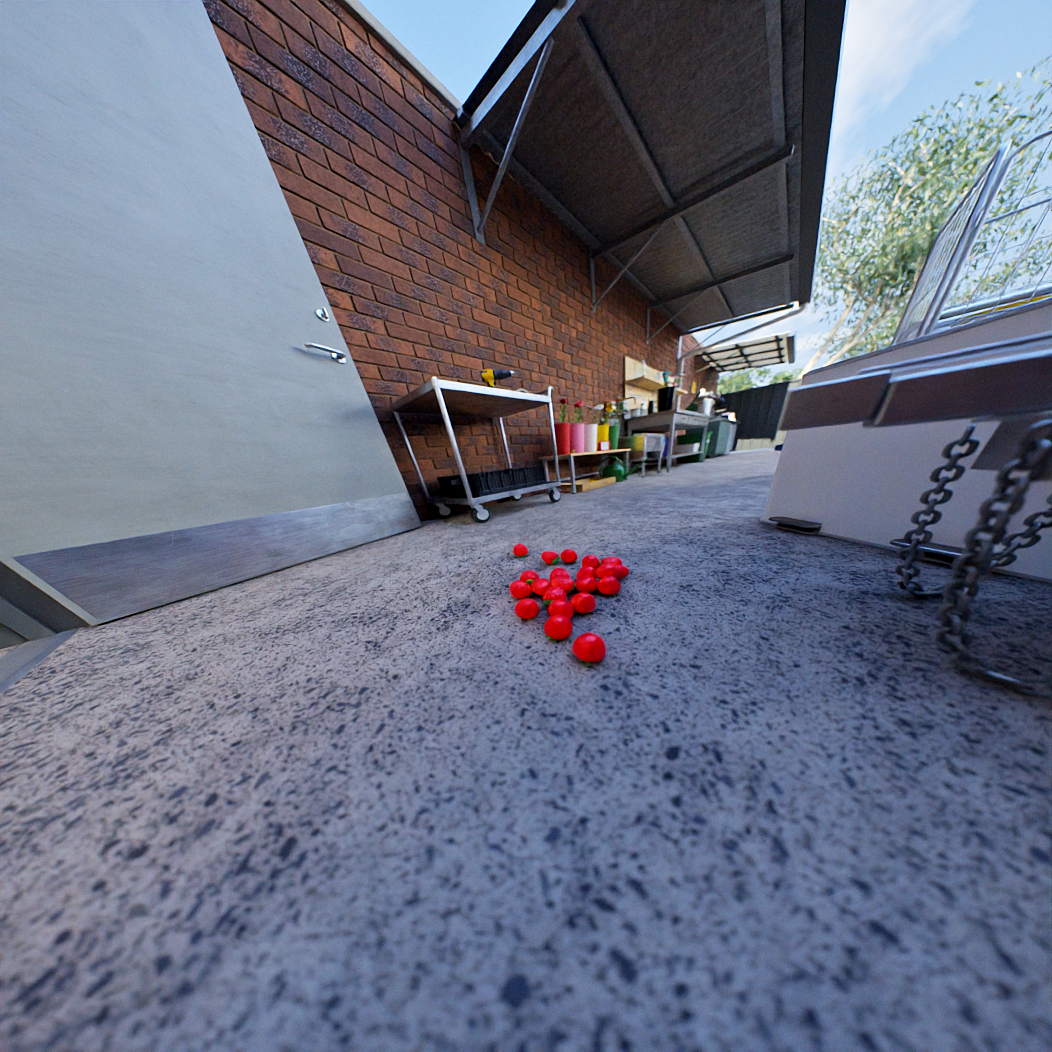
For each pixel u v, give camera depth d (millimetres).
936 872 173
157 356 695
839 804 210
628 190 1691
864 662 334
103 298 624
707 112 1299
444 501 1460
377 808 238
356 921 178
